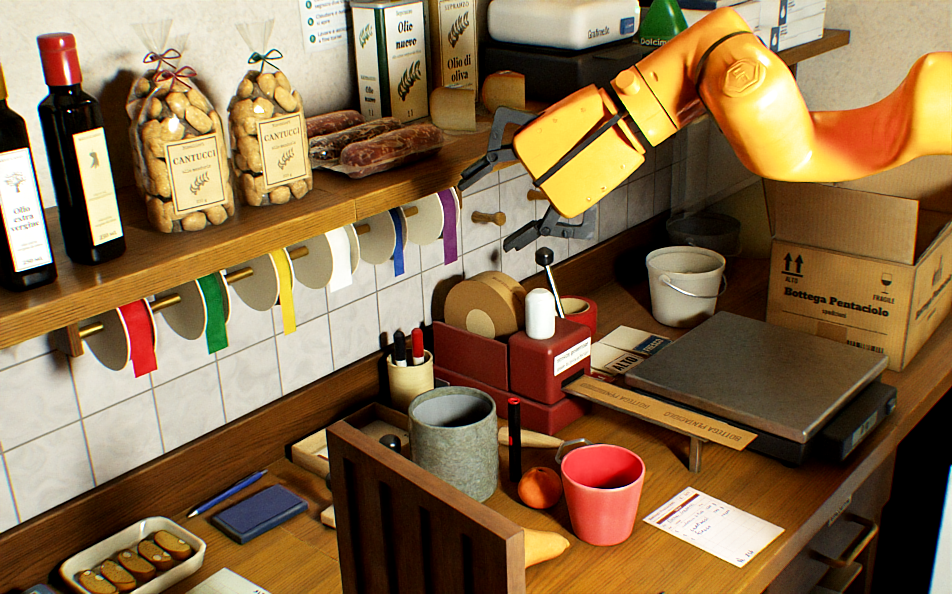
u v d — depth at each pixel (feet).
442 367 5.545
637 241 7.116
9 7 3.633
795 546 4.431
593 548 4.335
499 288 5.233
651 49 5.190
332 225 3.835
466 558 2.770
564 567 4.227
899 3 6.725
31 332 3.035
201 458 4.675
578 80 5.051
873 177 6.381
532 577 4.175
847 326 5.757
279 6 4.496
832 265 5.688
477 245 5.859
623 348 6.037
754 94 2.899
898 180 6.297
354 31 4.725
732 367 5.264
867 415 4.941
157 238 3.546
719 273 6.158
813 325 5.878
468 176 3.365
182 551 4.301
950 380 5.741
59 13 3.772
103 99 3.982
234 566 4.299
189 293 3.799
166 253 3.408
